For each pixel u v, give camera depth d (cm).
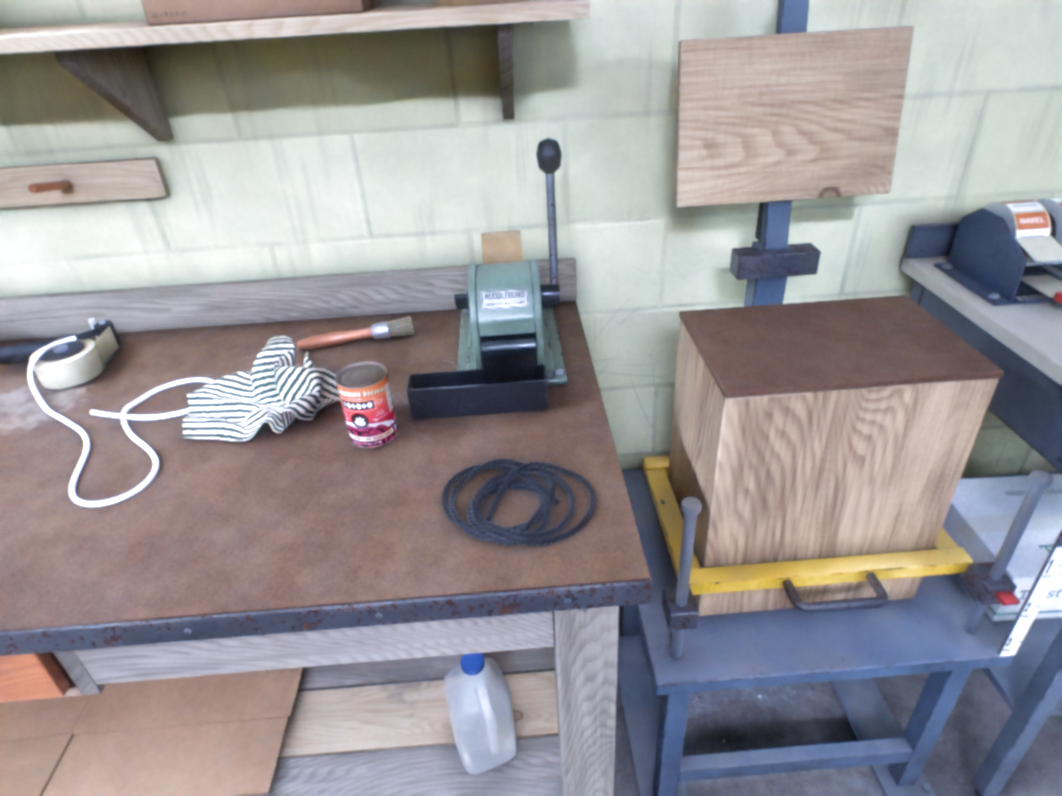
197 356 129.9
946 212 140.4
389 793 118.8
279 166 127.5
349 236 135.7
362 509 90.1
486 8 92.1
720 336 107.3
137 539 87.3
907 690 156.3
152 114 116.1
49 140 122.6
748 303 129.9
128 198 126.8
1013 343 113.9
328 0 93.4
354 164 128.1
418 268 138.6
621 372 157.1
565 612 85.8
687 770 129.7
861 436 99.6
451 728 128.5
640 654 167.0
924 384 95.2
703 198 116.1
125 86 108.3
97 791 119.0
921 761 132.9
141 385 121.4
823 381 94.5
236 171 127.6
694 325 110.9
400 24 92.5
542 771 120.8
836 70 109.2
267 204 131.2
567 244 139.3
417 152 127.6
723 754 131.9
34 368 119.6
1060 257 118.8
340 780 121.2
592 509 86.8
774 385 94.3
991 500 149.9
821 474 103.2
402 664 141.0
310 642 86.7
